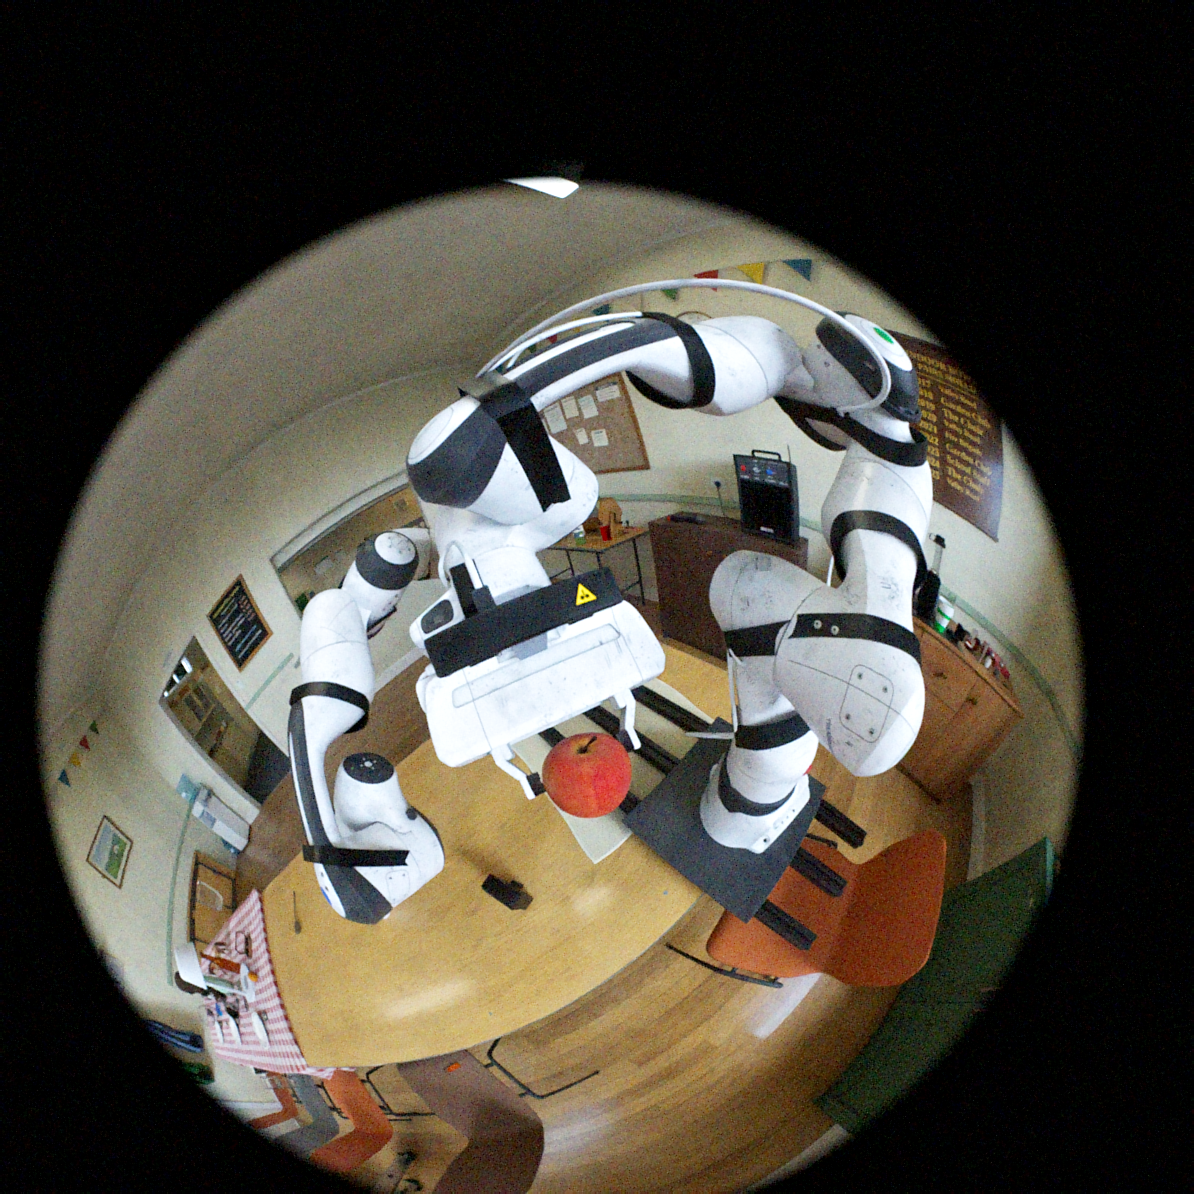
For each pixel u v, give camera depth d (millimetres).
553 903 409
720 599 228
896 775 673
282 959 249
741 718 253
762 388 71
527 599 164
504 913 409
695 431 975
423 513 2151
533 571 222
